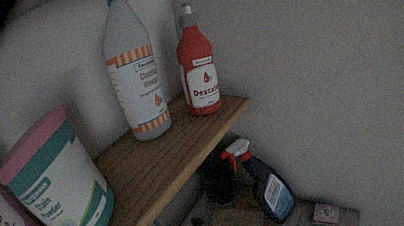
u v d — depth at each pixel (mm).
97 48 184
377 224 400
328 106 295
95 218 109
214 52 339
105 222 122
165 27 307
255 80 340
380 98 224
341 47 216
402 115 208
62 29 106
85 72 179
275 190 430
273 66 303
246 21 266
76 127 185
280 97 337
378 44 172
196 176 565
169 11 297
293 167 437
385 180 304
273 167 473
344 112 284
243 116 413
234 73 351
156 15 271
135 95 202
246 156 422
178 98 395
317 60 254
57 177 73
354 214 401
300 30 235
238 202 519
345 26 189
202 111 291
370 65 204
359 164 327
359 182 354
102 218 119
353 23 178
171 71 369
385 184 310
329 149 350
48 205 61
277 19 240
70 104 167
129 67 178
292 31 243
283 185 453
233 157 405
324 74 263
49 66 110
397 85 188
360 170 334
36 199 50
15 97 61
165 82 361
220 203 507
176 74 387
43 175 59
